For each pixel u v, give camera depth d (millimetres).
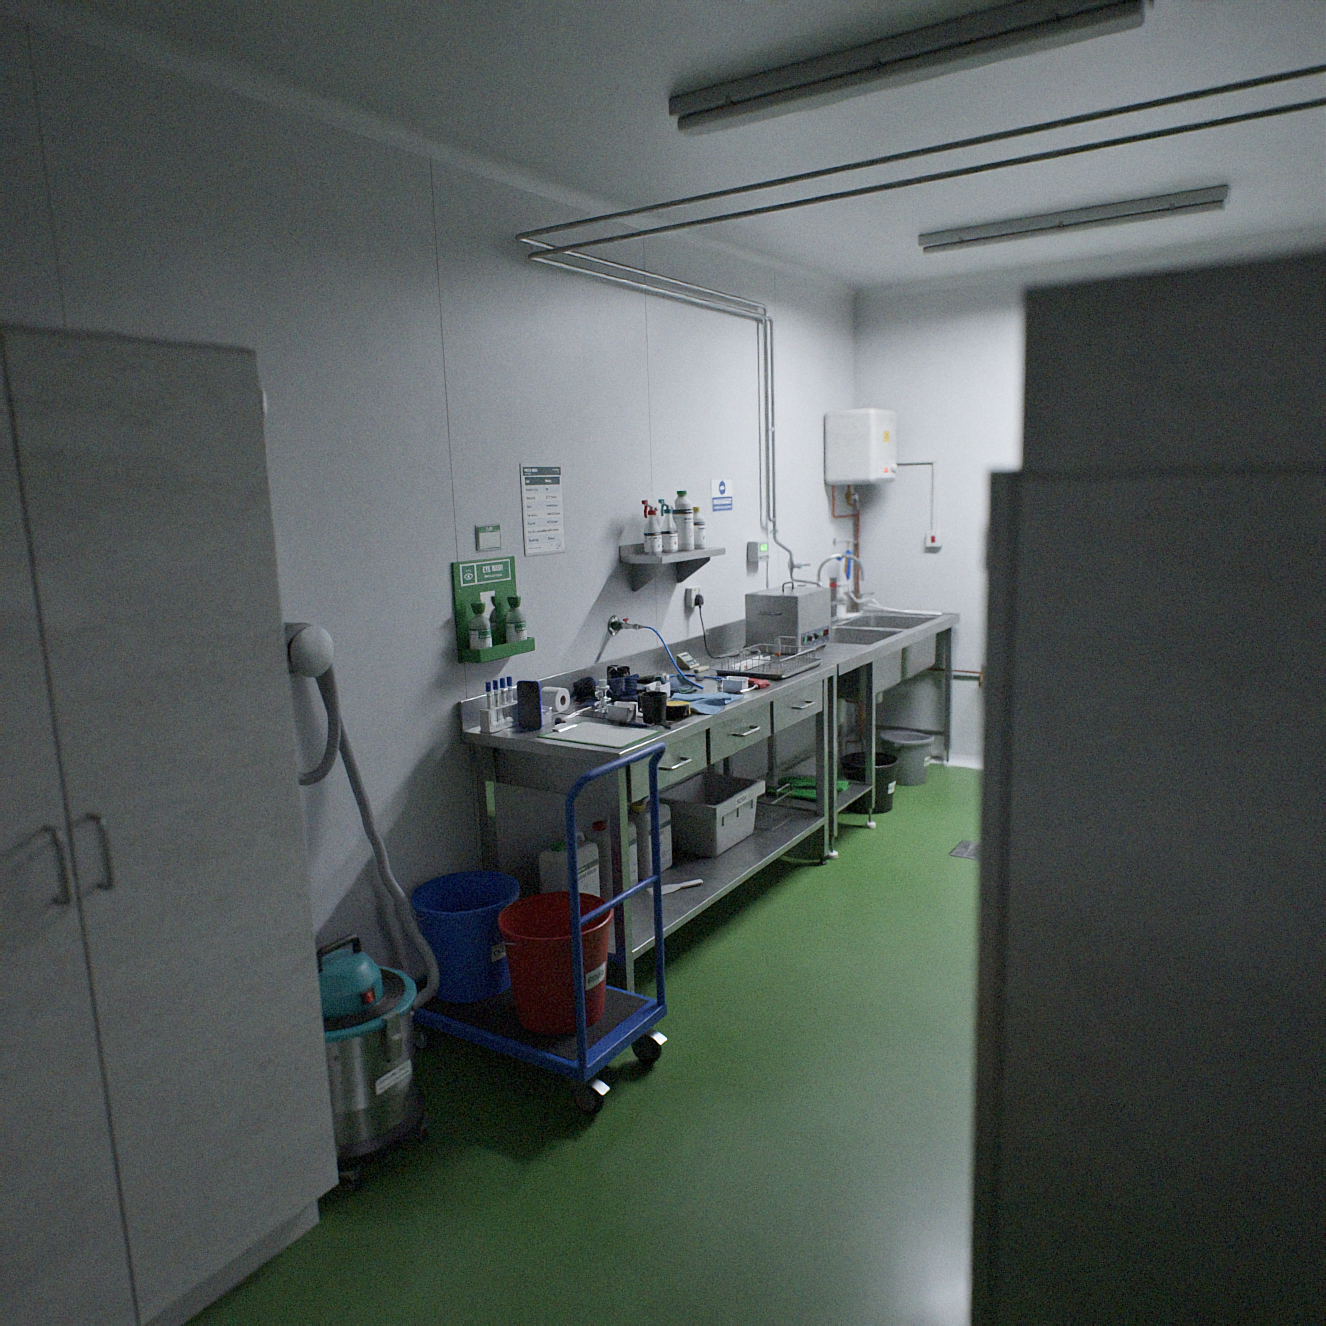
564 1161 2531
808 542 5495
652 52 2495
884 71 2489
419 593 3147
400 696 3110
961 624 5759
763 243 4542
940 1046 2986
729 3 2252
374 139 2888
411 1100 2552
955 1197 2360
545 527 3629
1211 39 2526
